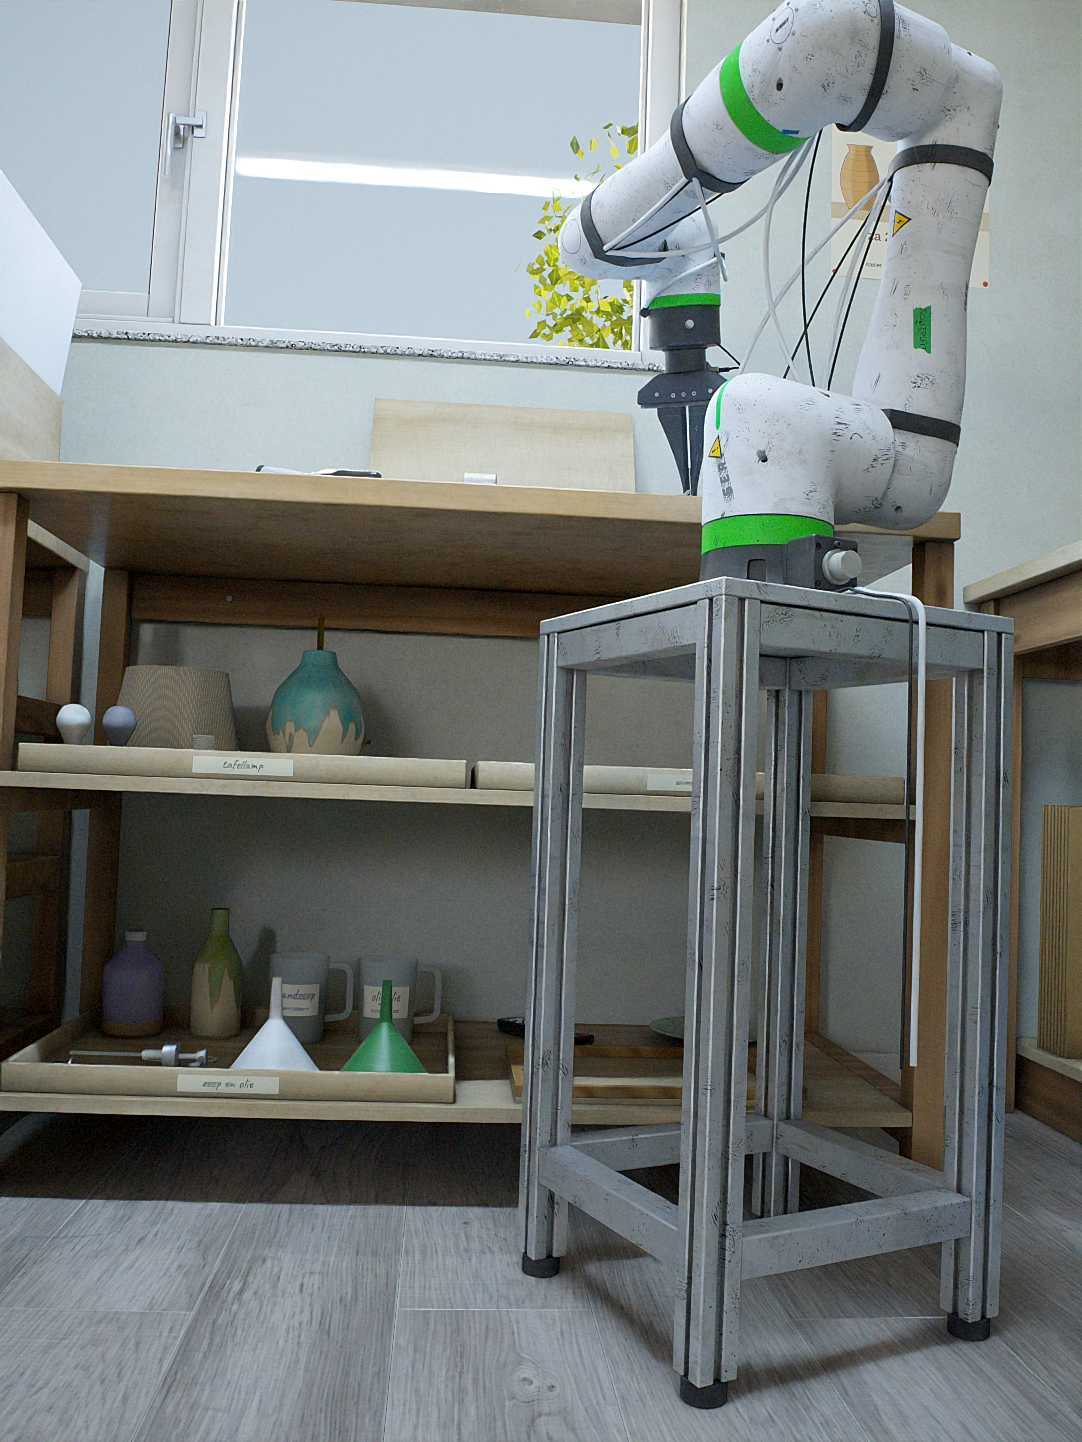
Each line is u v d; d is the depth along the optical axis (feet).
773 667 4.702
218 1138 5.659
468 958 6.674
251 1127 5.870
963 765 3.894
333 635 6.717
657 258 5.183
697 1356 3.259
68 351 6.688
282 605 6.583
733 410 4.021
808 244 7.075
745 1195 5.120
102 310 6.994
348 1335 3.644
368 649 6.728
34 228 5.491
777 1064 4.634
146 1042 5.606
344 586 6.616
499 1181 5.198
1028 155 7.225
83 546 5.828
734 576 3.965
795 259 7.063
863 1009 6.836
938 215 4.221
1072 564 5.788
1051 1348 3.690
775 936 4.690
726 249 7.032
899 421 4.216
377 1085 4.783
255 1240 4.390
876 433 4.138
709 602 3.452
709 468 4.107
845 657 3.672
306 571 6.308
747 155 4.319
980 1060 3.766
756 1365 3.539
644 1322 3.819
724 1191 3.332
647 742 6.824
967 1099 3.786
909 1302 4.030
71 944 6.505
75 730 4.864
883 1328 3.819
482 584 6.514
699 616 3.478
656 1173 5.390
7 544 4.740
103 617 6.421
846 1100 5.078
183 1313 3.741
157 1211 4.641
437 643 6.761
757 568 3.967
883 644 3.651
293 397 6.775
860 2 3.832
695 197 4.666
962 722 3.909
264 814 6.630
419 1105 4.760
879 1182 4.112
